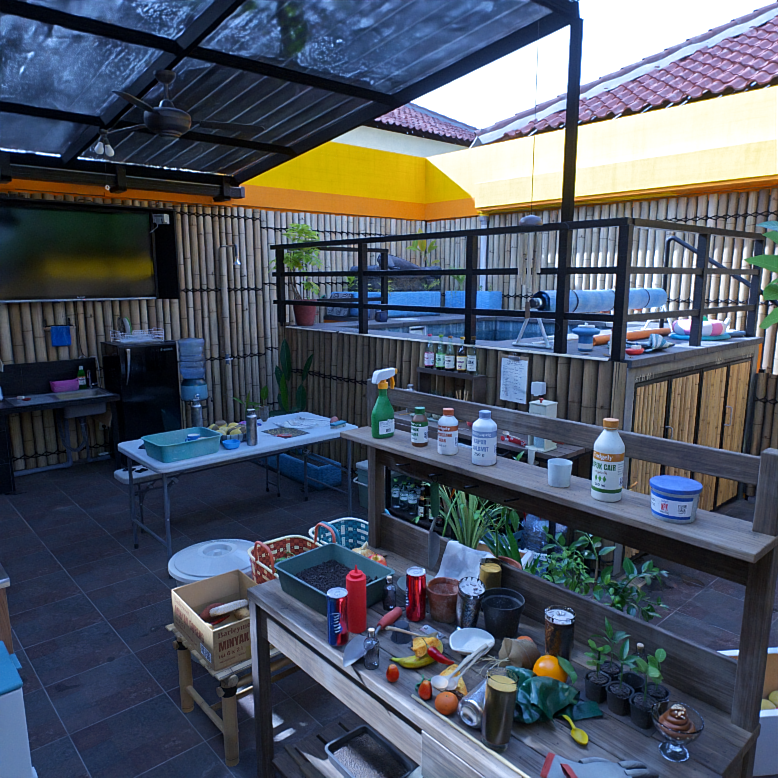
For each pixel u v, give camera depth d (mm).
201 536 4474
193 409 4375
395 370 2058
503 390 4244
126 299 6174
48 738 2509
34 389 5878
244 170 6502
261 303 7384
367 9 3547
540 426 1682
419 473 2069
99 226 5958
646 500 1470
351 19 3645
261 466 6122
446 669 1532
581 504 1454
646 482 4002
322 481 5425
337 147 7837
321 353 5836
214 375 7119
